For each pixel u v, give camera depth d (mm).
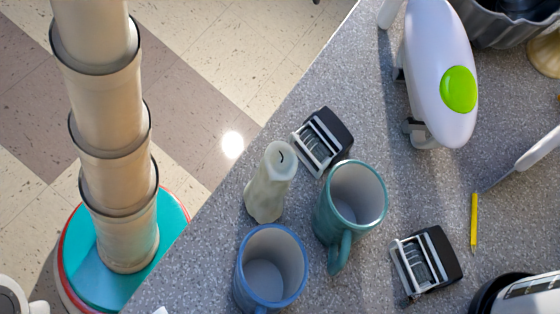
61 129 1603
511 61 867
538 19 880
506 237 715
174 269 590
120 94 718
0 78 1631
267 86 1858
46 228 1468
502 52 871
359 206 652
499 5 896
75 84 690
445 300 653
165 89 1751
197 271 595
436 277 633
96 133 786
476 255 692
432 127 651
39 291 1396
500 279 660
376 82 783
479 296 646
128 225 1062
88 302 1270
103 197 964
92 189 959
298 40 1986
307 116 726
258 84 1852
